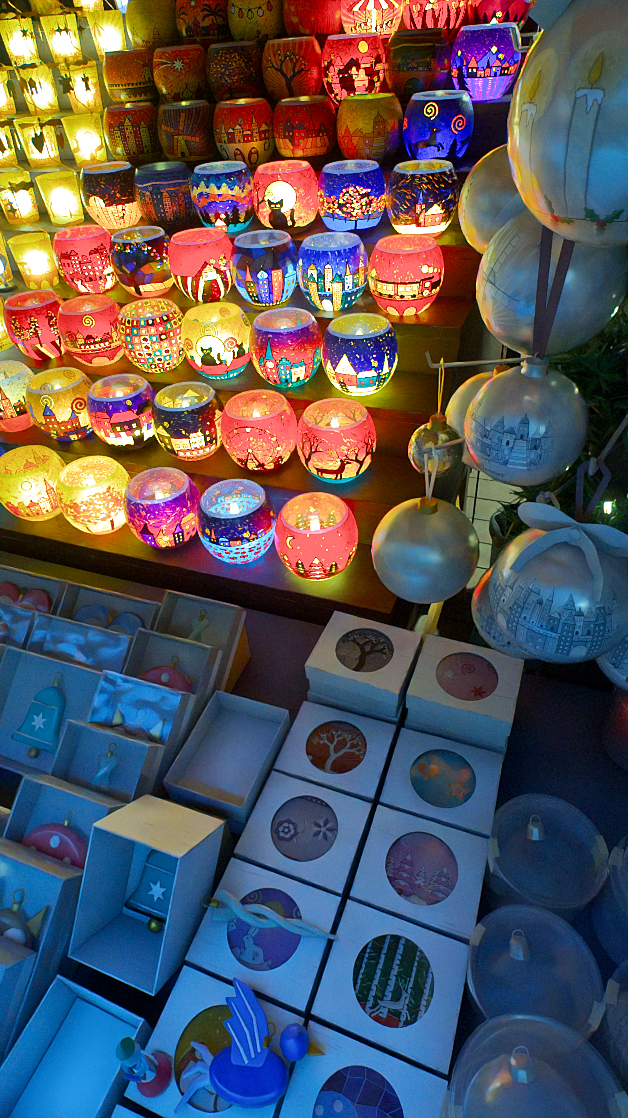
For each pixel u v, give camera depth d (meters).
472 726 0.616
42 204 1.264
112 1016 0.502
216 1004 0.473
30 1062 0.472
